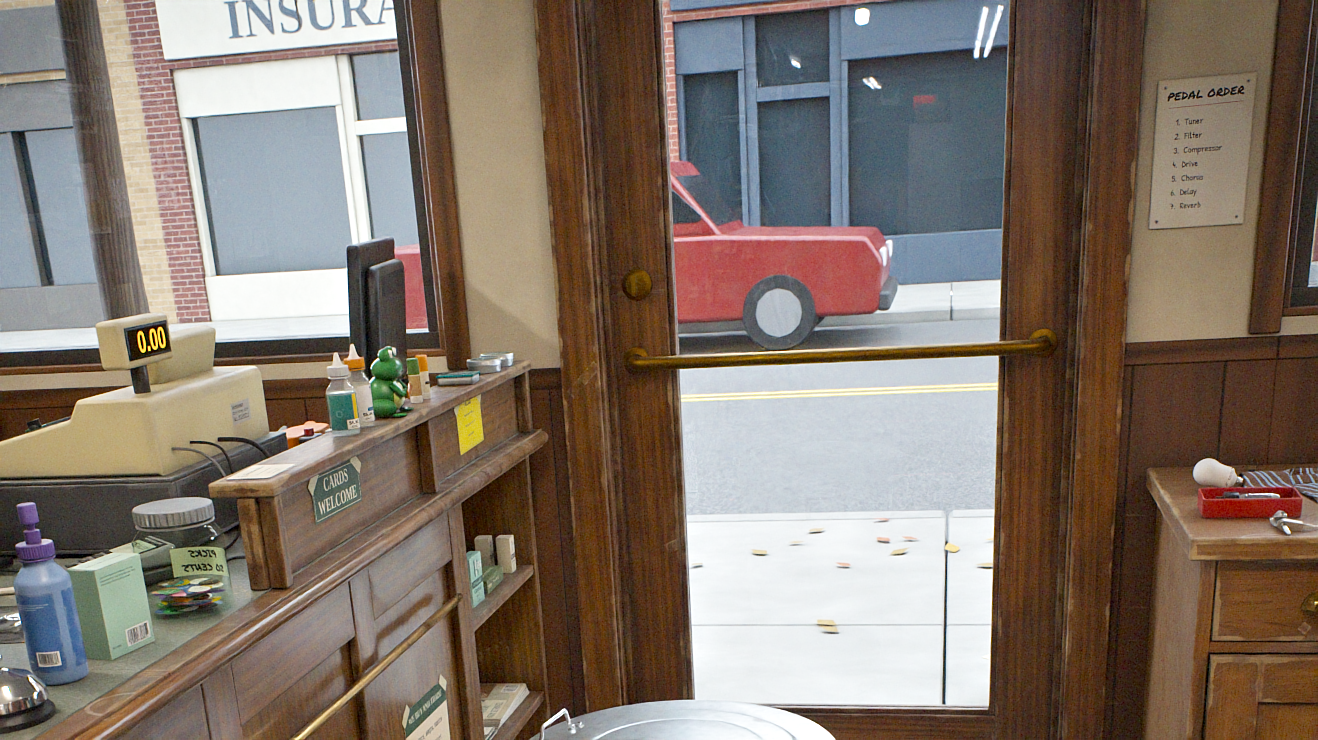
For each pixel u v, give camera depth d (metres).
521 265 2.763
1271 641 2.208
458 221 2.759
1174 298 2.539
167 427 1.927
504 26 2.620
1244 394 2.569
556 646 3.024
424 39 2.648
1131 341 2.578
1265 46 2.380
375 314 2.392
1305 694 2.204
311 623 1.844
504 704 2.833
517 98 2.658
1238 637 2.211
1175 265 2.520
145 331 1.910
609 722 2.060
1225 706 2.236
